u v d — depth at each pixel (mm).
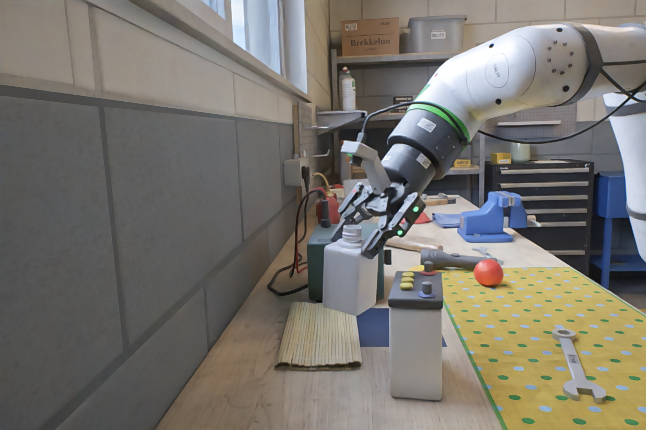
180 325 648
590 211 3541
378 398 602
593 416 547
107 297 466
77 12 428
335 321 829
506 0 3789
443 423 546
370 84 3964
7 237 338
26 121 360
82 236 428
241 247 986
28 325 357
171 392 614
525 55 606
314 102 2548
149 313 557
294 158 1610
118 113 496
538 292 967
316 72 2694
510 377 639
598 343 731
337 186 2412
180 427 555
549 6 3773
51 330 382
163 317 600
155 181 581
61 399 393
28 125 362
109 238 473
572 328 788
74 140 419
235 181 943
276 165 1397
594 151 3915
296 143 1742
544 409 564
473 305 907
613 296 930
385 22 3530
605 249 3559
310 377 660
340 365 681
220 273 837
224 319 854
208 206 776
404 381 594
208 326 769
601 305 885
